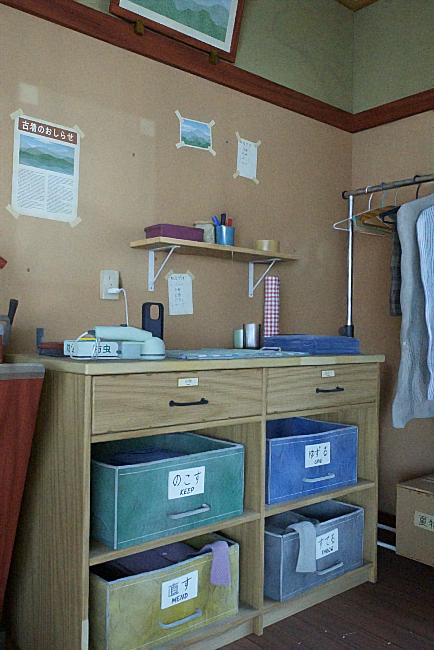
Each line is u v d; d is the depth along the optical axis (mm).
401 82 2558
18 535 1590
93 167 1882
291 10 2475
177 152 2098
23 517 1565
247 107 2317
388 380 2593
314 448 1853
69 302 1834
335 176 2678
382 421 2614
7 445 1275
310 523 1789
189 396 1493
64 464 1379
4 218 1699
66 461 1371
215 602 1595
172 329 2092
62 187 1812
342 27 2699
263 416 1669
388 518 2572
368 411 2052
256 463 1681
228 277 2262
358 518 1971
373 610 1832
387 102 2611
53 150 1792
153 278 2031
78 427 1326
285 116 2459
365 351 2688
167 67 2065
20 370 1229
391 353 2582
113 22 1899
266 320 2213
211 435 1838
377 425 2031
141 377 1398
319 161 2604
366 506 2054
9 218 1708
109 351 1541
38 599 1485
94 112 1882
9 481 1313
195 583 1543
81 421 1315
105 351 1534
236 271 2289
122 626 1409
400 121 2559
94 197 1886
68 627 1354
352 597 1919
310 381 1796
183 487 1494
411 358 1966
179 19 2047
